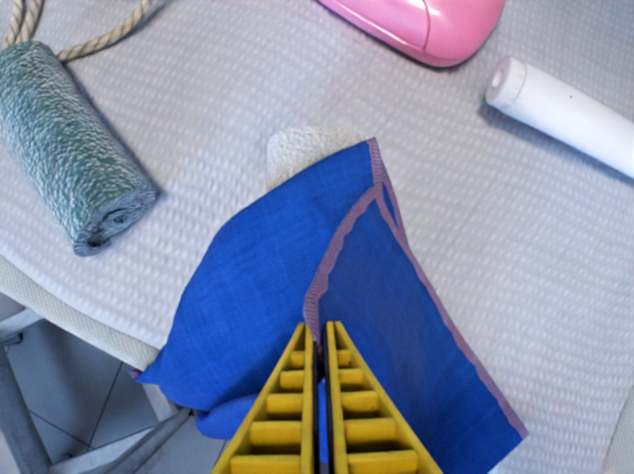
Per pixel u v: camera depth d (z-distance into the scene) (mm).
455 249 235
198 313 200
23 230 228
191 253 229
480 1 218
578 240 238
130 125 238
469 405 221
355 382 105
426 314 214
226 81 243
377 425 84
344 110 243
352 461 74
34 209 230
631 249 238
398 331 178
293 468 74
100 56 243
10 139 199
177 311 208
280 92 243
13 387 931
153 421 1056
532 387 225
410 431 81
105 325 225
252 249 190
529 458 218
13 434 413
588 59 254
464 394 222
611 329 231
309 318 128
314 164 189
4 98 197
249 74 244
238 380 199
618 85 253
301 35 248
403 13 218
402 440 81
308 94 244
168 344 210
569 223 239
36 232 228
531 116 213
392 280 196
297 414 96
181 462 1044
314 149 197
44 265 226
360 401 95
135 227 231
